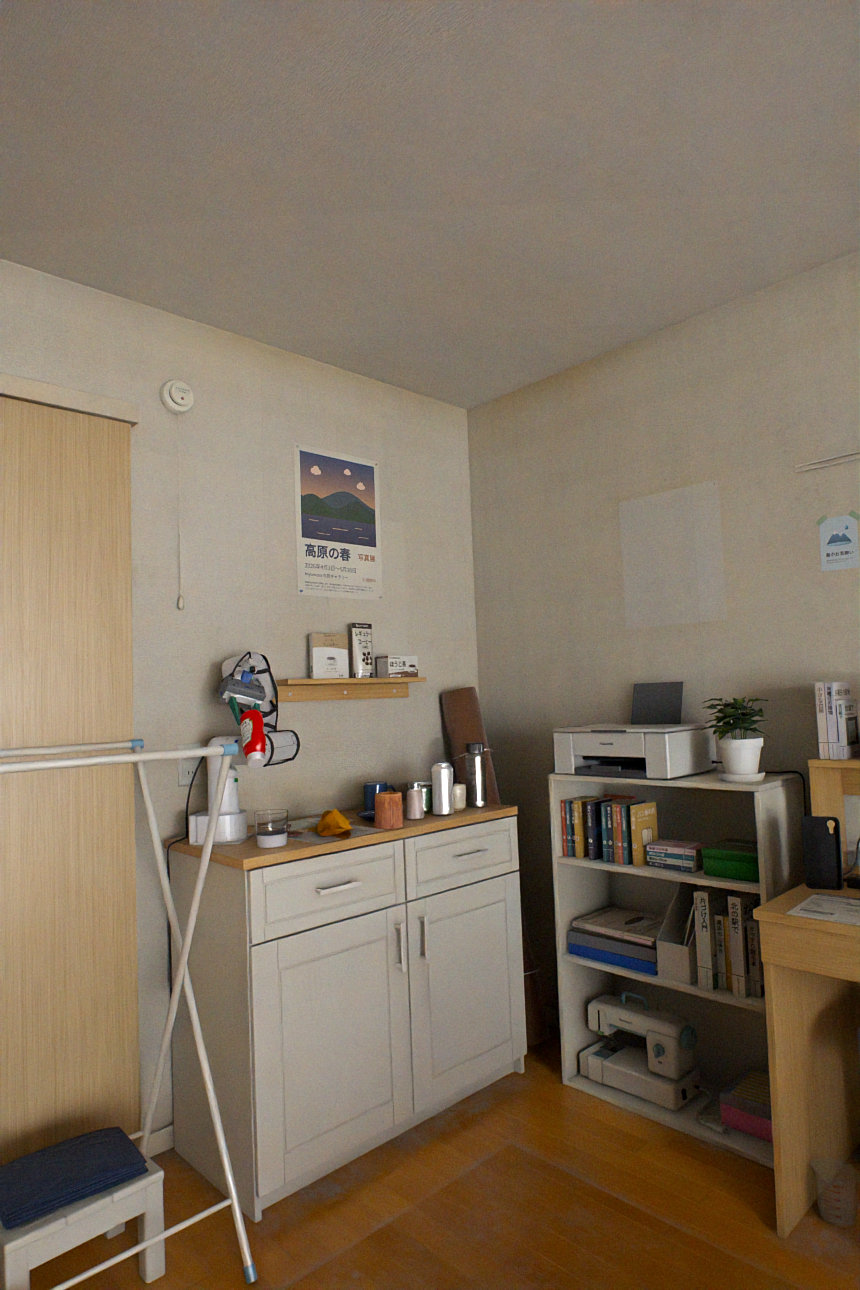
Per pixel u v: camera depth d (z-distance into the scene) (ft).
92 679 6.570
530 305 7.636
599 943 7.552
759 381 7.480
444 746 9.629
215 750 5.289
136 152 5.274
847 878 5.971
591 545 8.885
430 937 7.180
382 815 7.093
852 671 6.821
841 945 5.122
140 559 7.105
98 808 6.521
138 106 4.861
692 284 7.337
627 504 8.545
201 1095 6.448
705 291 7.477
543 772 9.330
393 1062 6.764
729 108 5.076
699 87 4.886
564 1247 5.417
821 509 7.039
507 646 9.789
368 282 7.093
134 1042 6.570
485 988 7.632
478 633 10.161
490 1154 6.583
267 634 7.986
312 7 4.207
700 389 7.931
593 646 8.839
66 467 6.551
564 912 7.891
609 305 7.691
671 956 6.971
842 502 6.907
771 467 7.382
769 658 7.364
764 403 7.441
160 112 4.921
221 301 7.318
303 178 5.625
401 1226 5.709
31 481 6.345
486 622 10.061
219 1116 5.586
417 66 4.646
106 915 6.496
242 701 6.882
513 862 8.064
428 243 6.513
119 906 6.577
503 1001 7.797
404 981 6.922
